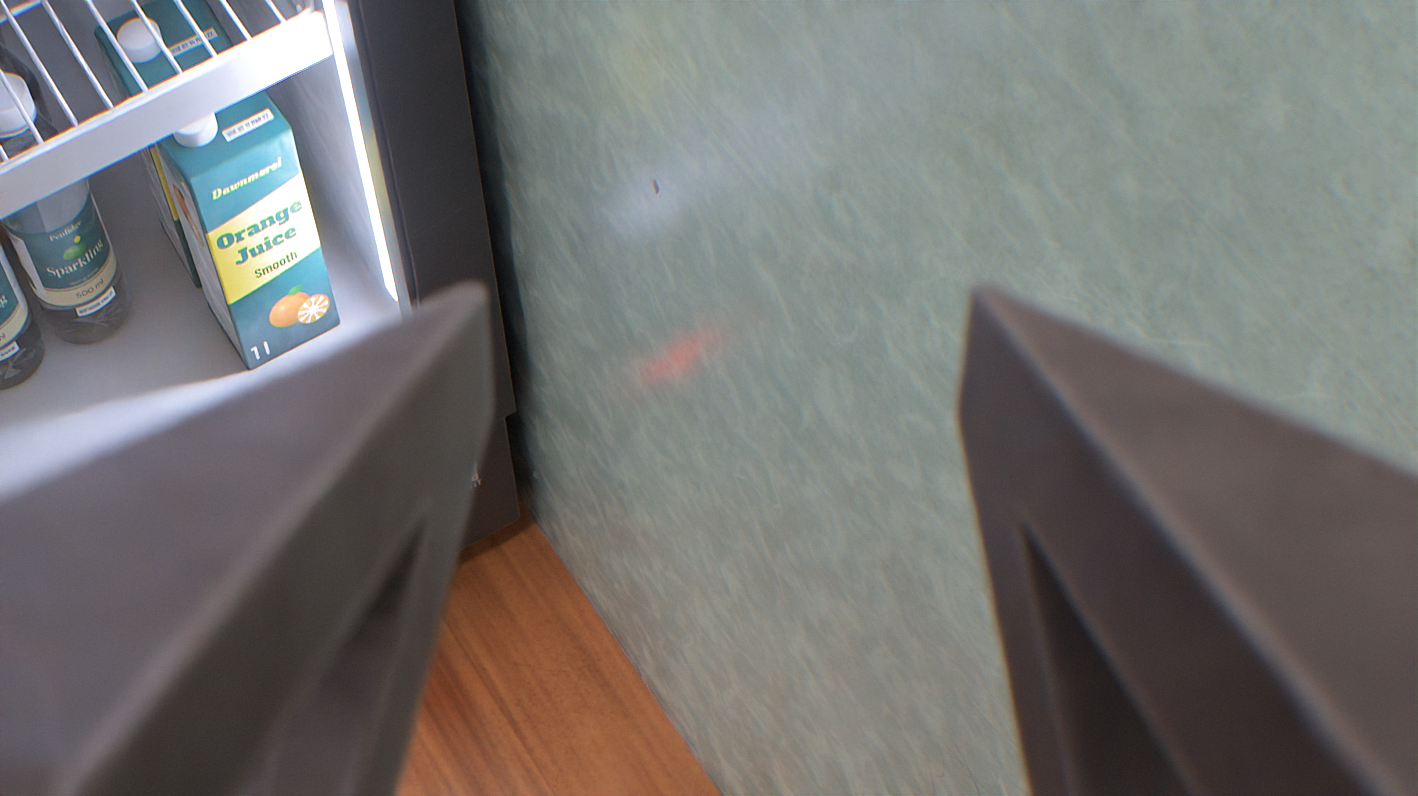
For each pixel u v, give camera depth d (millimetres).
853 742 1170
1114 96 634
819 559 1079
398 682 128
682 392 1156
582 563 1569
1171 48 596
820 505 1040
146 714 84
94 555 98
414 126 1197
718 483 1174
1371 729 76
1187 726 93
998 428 129
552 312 1320
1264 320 617
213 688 92
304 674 107
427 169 1228
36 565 97
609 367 1262
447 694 1590
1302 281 591
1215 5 569
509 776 1549
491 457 1518
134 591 94
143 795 85
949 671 985
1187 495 99
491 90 1216
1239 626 86
